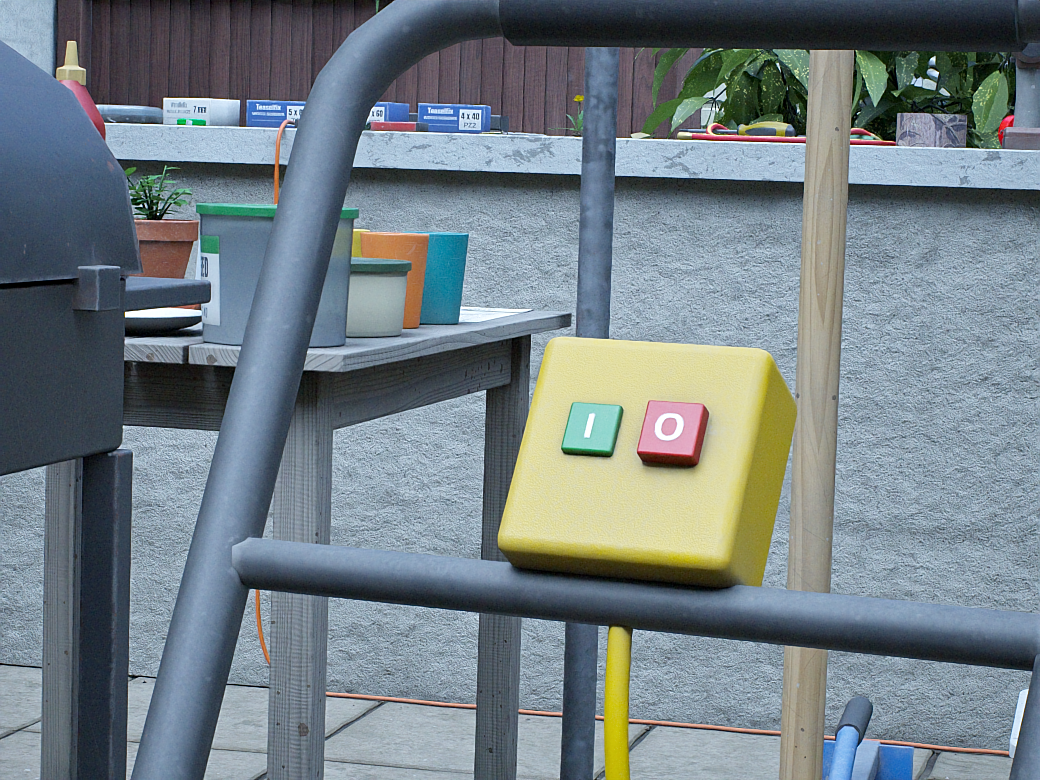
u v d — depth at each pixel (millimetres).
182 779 955
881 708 4139
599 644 4253
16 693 4294
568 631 3168
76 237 1861
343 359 2356
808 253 2154
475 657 4311
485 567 955
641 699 4241
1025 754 853
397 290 2602
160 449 4429
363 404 2577
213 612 982
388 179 4288
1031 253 4026
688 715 4221
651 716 4238
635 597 928
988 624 879
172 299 2114
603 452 939
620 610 930
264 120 4505
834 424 2168
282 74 8923
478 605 954
